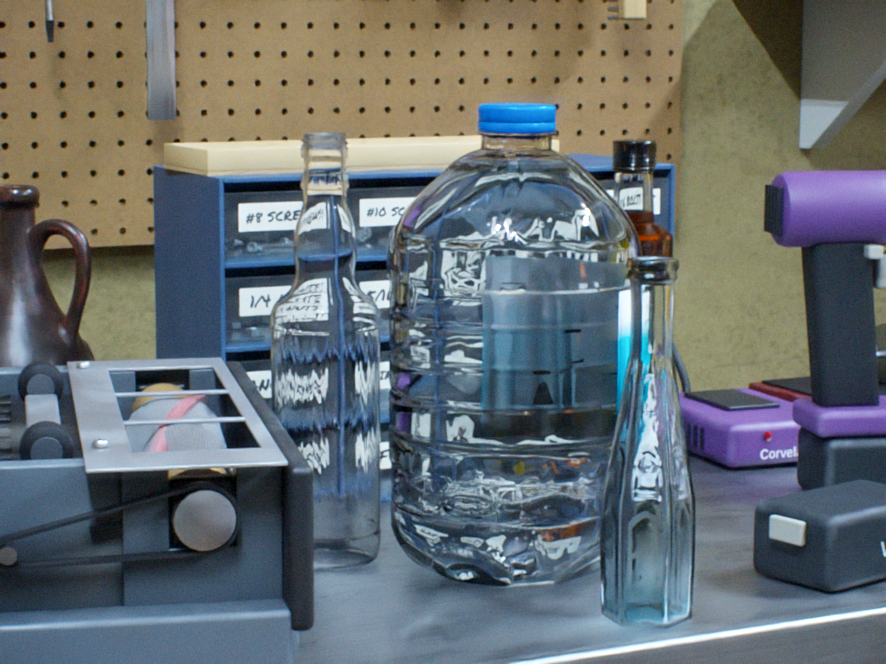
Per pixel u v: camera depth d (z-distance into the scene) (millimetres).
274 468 1129
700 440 1751
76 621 1096
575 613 1303
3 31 1760
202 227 1548
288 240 1580
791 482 1679
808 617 1296
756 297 2165
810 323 1611
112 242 1826
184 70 1835
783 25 2136
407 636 1253
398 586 1364
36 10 1770
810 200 1569
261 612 1115
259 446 1234
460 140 1665
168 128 1835
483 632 1262
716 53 2105
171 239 1613
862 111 2194
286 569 1124
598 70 2019
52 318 1564
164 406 1291
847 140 2190
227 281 1672
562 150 2012
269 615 1114
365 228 1642
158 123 1830
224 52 1849
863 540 1356
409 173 1577
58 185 1798
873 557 1364
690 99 2098
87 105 1800
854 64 2072
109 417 1229
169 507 1132
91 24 1818
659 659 1245
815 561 1350
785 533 1359
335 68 1897
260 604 1128
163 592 1126
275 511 1132
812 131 2141
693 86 2098
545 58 1991
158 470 1093
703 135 2111
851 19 2072
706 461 1759
